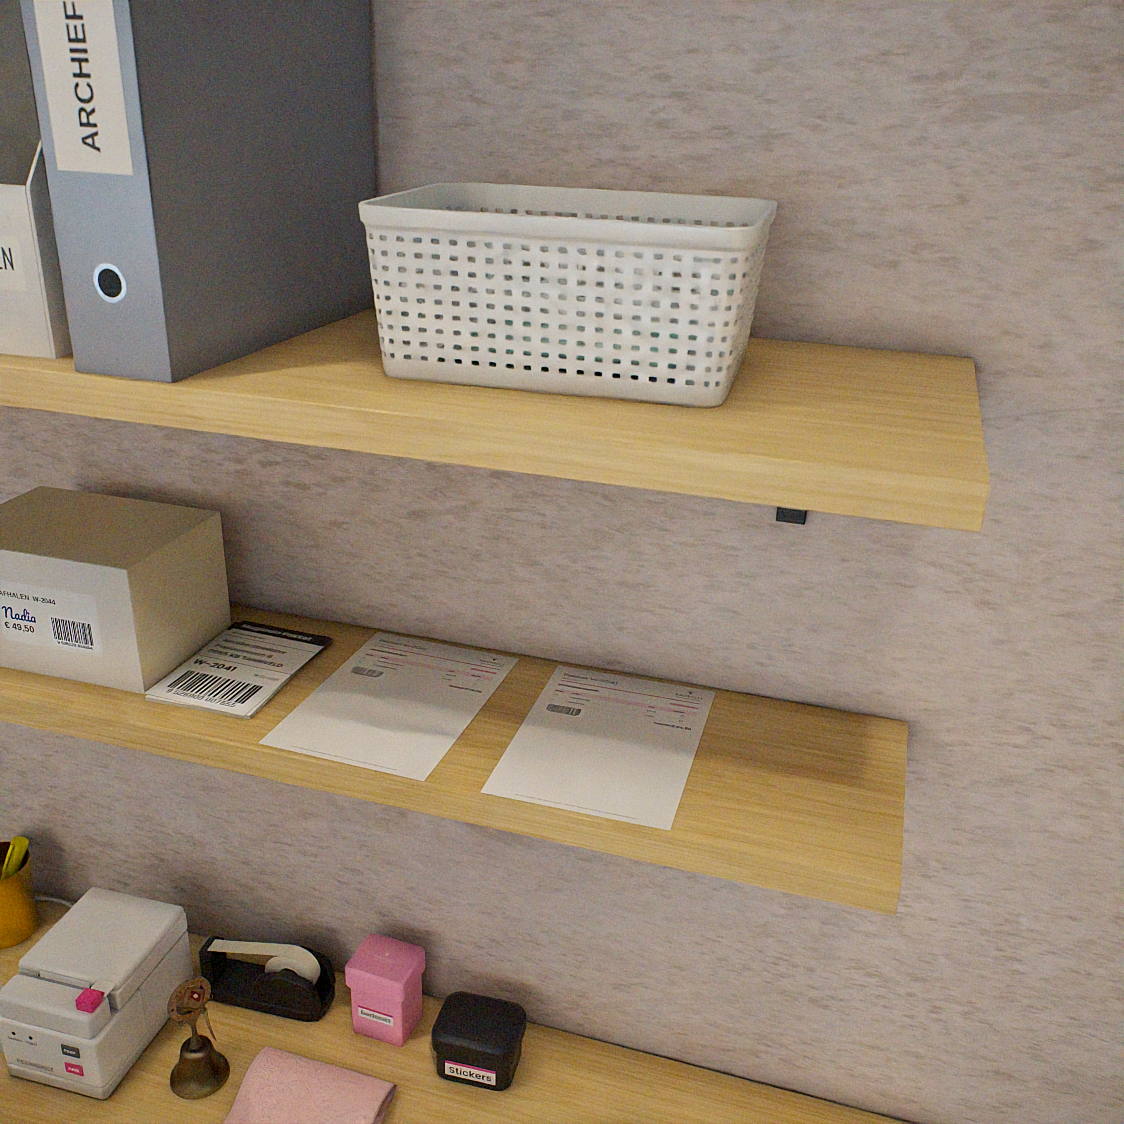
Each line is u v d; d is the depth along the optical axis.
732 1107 1.143
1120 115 0.754
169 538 0.984
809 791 0.869
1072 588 0.884
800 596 0.954
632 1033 1.203
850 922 1.066
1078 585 0.882
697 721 0.957
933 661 0.941
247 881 1.290
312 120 0.811
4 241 0.728
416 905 1.225
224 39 0.702
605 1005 1.199
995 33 0.757
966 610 0.916
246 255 0.760
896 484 0.591
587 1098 1.148
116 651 0.961
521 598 1.037
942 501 0.587
